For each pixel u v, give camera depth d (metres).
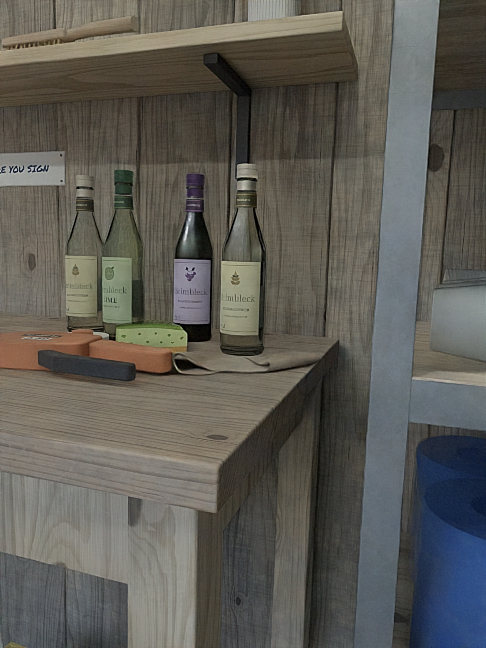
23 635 1.244
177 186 0.983
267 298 0.952
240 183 0.704
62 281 1.090
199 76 0.862
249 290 0.701
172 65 0.815
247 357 0.653
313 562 0.999
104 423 0.417
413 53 0.408
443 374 0.454
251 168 0.698
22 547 0.446
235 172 0.932
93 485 0.372
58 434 0.389
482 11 0.545
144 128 0.990
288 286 0.937
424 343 0.623
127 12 0.974
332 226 0.900
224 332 0.720
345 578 0.968
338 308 0.913
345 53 0.747
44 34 0.905
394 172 0.423
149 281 1.025
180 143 0.971
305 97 0.889
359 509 0.944
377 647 0.475
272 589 1.019
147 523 0.390
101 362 0.530
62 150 1.053
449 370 0.471
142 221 1.015
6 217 1.116
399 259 0.430
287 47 0.732
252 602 1.036
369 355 0.906
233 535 1.032
